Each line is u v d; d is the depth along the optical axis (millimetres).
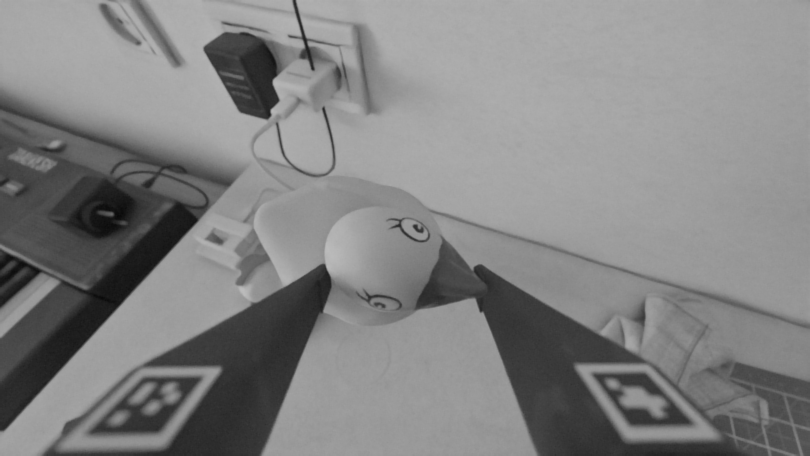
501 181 317
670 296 334
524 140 267
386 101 289
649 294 325
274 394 82
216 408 62
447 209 391
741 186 229
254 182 432
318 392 290
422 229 121
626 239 317
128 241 376
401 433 271
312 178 434
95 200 366
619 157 247
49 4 359
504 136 272
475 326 320
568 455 62
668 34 175
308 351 310
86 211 352
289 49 270
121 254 368
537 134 258
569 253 371
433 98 267
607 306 330
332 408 283
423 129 300
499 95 243
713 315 323
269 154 446
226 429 61
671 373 257
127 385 64
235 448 63
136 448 52
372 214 121
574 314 325
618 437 56
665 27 173
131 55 362
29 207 407
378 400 285
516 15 195
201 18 292
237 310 334
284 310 97
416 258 114
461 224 389
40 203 410
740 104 189
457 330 319
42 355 324
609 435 57
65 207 350
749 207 240
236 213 404
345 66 262
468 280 114
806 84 171
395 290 113
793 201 224
